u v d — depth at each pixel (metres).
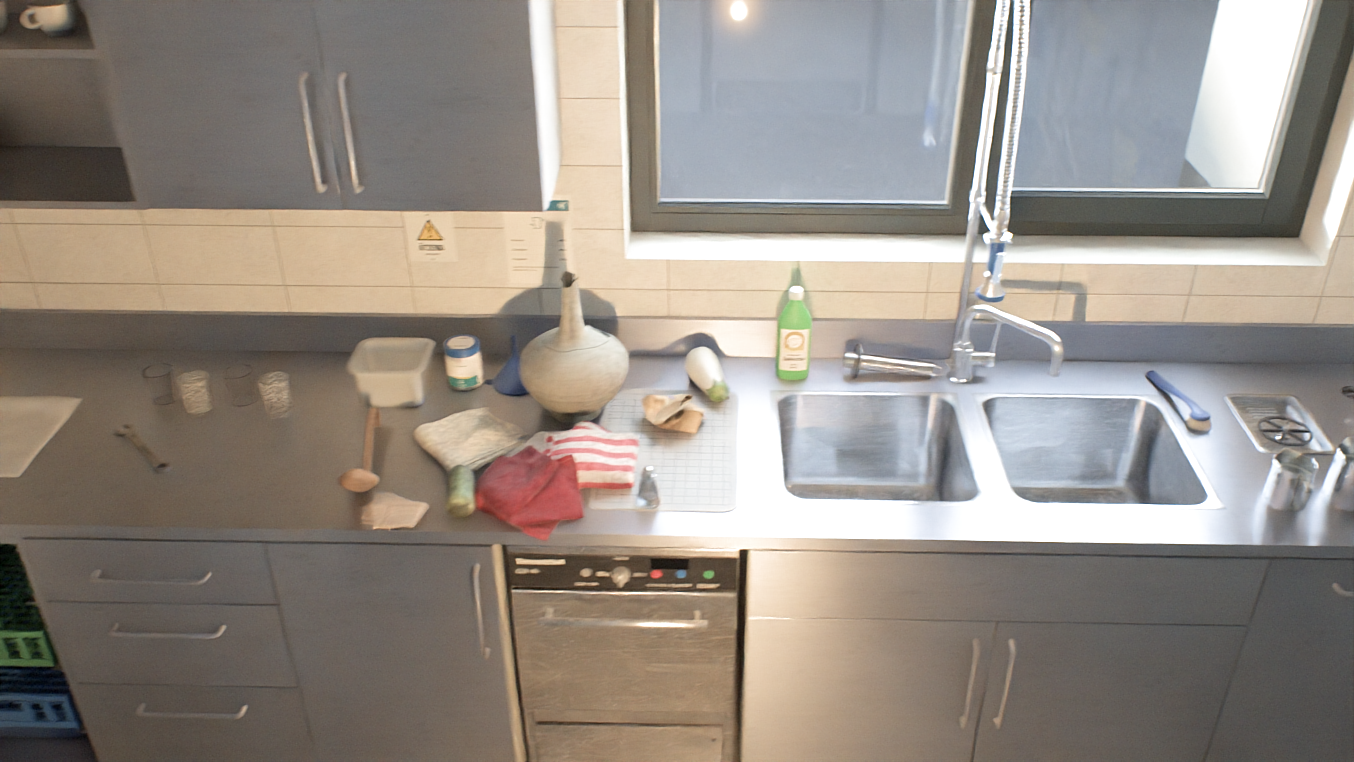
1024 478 2.843
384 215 2.738
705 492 2.422
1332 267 2.739
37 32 2.371
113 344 2.918
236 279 2.835
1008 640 2.429
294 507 2.388
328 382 2.791
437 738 2.628
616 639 2.478
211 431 2.619
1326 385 2.769
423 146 2.310
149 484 2.454
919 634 2.427
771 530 2.322
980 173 2.594
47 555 2.382
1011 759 2.612
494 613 2.430
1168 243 2.839
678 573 2.381
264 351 2.914
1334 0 2.550
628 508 2.378
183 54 2.229
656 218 2.878
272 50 2.220
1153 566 2.318
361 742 2.642
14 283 2.859
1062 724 2.551
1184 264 2.746
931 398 2.737
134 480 2.466
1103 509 2.376
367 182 2.353
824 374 2.816
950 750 2.602
